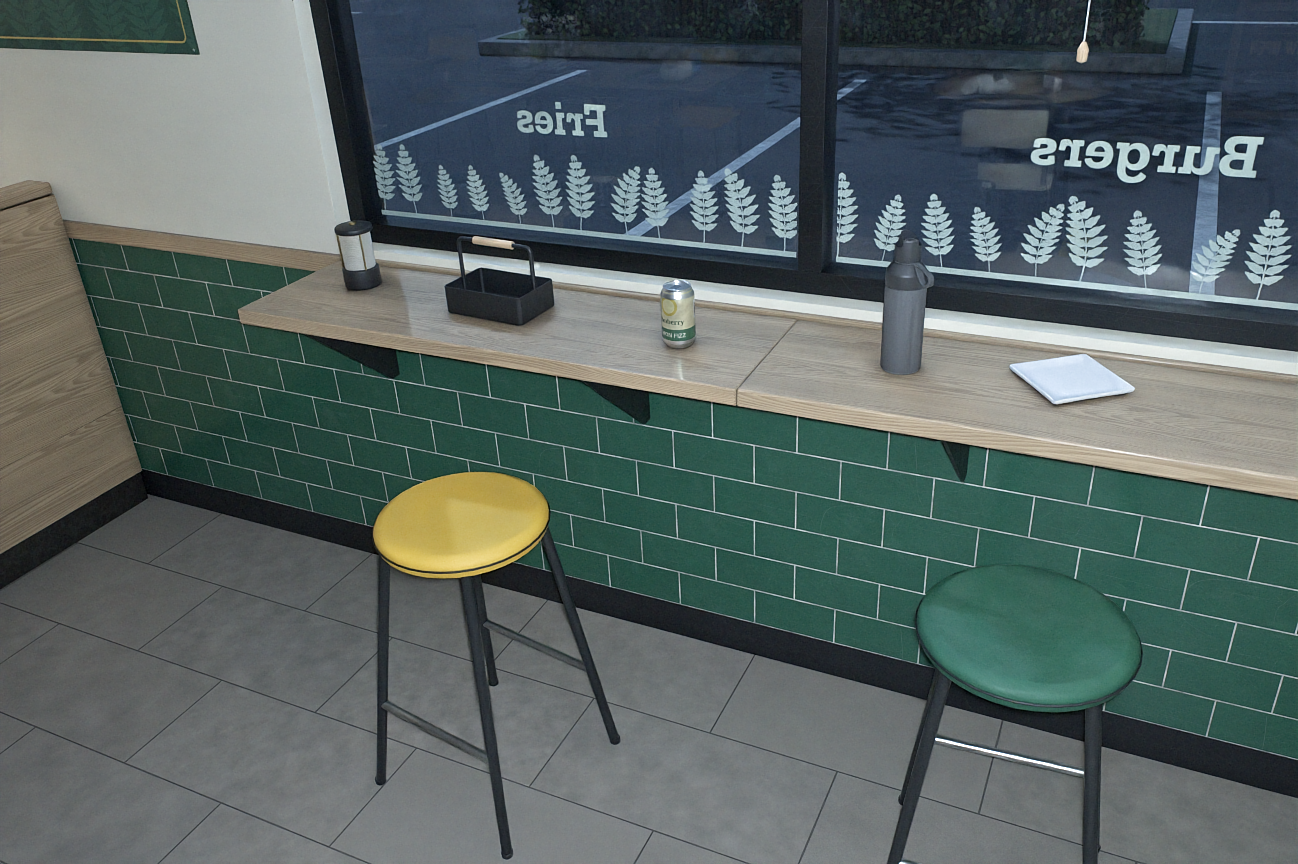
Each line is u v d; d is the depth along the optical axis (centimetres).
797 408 186.8
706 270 229.4
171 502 344.8
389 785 233.3
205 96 262.3
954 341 204.3
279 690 262.4
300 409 298.3
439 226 259.1
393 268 257.6
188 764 241.8
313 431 300.1
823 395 186.7
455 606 289.0
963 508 221.8
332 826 224.0
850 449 227.2
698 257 230.1
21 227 293.9
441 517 205.9
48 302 304.8
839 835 215.8
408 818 224.9
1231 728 217.9
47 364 307.7
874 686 253.6
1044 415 176.3
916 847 212.3
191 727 252.3
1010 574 180.8
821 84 200.9
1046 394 180.2
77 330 314.6
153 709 258.5
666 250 235.2
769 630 259.9
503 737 244.6
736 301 223.9
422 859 215.4
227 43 251.8
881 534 233.5
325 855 217.5
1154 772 226.4
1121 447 165.9
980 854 210.1
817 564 244.7
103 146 286.1
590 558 275.4
